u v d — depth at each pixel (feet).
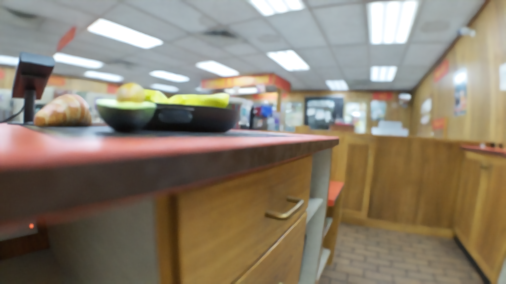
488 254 3.067
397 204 6.267
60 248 1.334
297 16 8.182
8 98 10.022
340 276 4.173
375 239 5.790
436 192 5.652
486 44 4.977
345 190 6.822
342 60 12.950
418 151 5.968
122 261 0.760
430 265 4.160
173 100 1.677
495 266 2.702
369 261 4.672
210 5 7.662
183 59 14.780
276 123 18.502
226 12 8.198
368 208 6.739
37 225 1.511
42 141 0.397
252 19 8.689
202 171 0.643
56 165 0.306
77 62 14.489
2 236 1.171
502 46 4.097
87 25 8.641
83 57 13.470
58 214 0.307
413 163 6.044
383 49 10.293
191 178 0.604
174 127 1.260
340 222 7.152
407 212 6.093
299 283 3.483
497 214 3.073
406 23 7.250
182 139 0.768
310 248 3.411
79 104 1.154
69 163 0.326
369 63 12.781
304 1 7.011
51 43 10.263
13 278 1.070
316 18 8.170
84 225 0.967
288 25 9.053
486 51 5.031
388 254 4.907
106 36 10.183
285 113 25.235
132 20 8.648
